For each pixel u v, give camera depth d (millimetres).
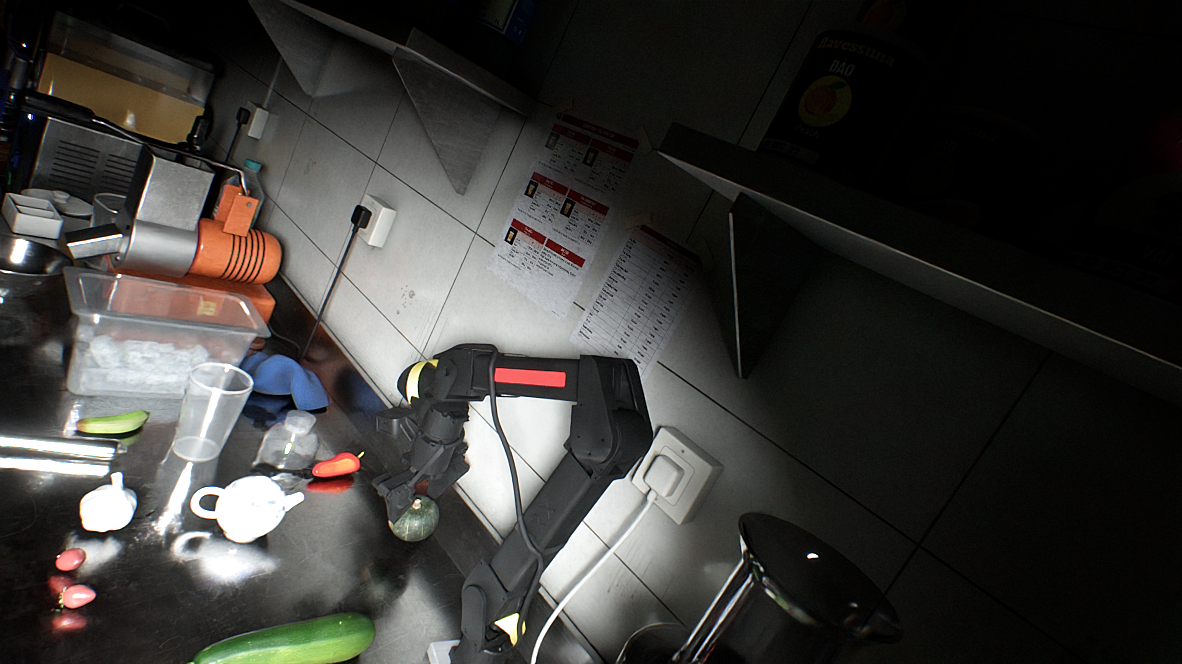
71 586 615
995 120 497
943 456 582
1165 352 317
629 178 866
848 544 623
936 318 601
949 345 591
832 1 713
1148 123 378
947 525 572
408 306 1159
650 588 757
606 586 798
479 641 699
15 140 1795
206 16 2165
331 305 1340
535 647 784
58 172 1609
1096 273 365
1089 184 458
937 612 568
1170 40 520
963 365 582
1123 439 504
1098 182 454
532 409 923
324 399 1173
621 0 923
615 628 781
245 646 623
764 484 686
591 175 912
